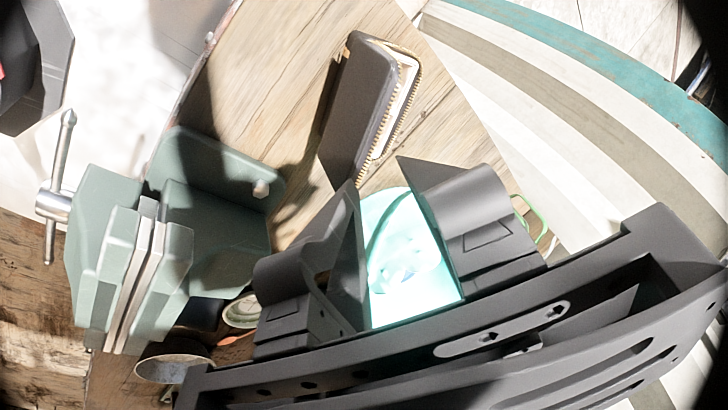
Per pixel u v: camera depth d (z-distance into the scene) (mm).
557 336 63
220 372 78
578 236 495
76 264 149
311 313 79
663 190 402
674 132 385
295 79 231
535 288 52
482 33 801
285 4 187
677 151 377
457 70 876
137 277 163
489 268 60
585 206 505
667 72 1960
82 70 238
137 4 223
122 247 132
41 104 228
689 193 353
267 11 187
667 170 392
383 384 78
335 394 83
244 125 242
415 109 293
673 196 383
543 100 642
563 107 595
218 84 210
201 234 218
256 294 87
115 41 237
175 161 226
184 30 261
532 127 654
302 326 74
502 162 411
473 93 799
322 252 96
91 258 140
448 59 916
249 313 435
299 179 305
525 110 678
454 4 924
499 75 758
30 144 253
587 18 1286
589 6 1228
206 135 232
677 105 383
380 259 297
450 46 924
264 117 244
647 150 427
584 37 563
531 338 57
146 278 153
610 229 460
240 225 260
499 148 673
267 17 189
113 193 179
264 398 75
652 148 417
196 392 76
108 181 181
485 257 62
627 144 465
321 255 95
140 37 246
